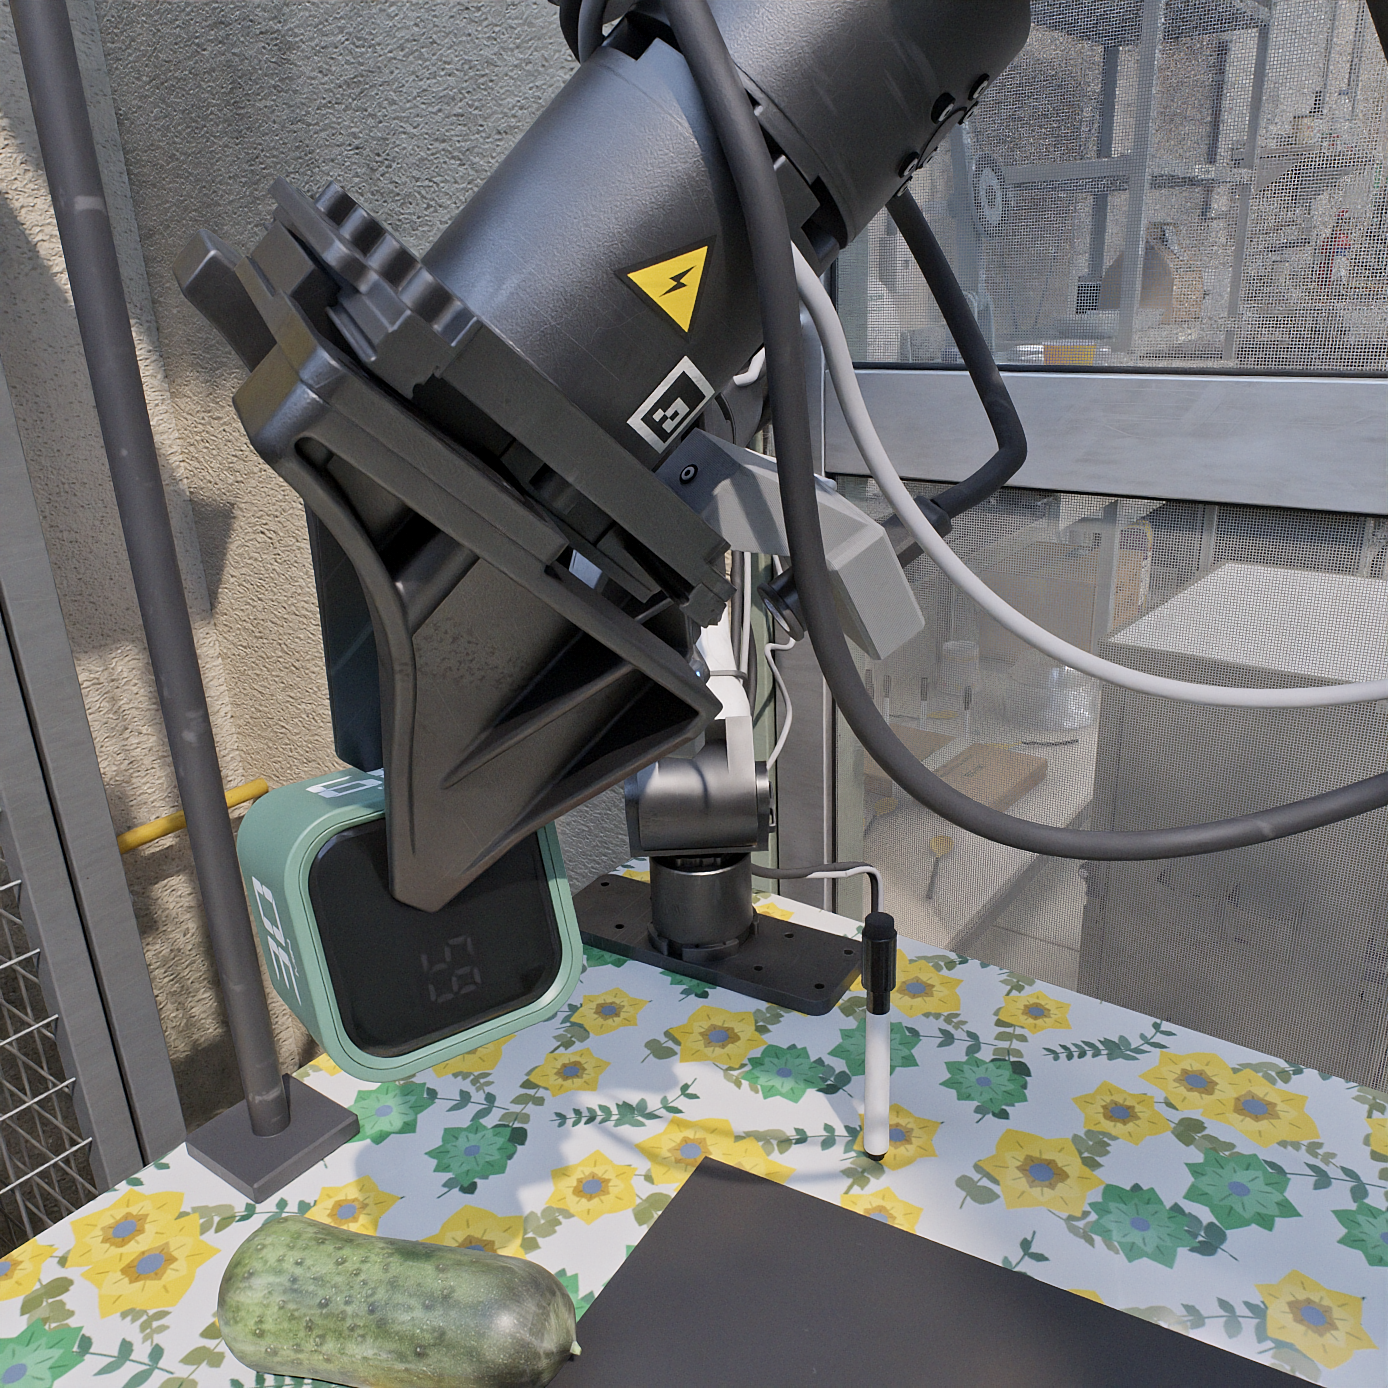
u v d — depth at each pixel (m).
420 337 0.168
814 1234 0.513
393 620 0.189
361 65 0.965
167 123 1.140
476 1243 0.519
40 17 0.405
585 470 0.199
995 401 0.287
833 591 0.275
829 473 0.831
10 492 0.665
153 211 1.197
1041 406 0.719
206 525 1.318
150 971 1.386
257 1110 0.566
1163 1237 0.507
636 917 0.753
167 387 1.278
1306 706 0.248
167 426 1.286
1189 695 0.247
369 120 0.978
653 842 0.660
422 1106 0.606
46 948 0.730
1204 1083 0.598
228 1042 1.492
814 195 0.210
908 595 0.278
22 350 1.154
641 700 0.237
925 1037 0.642
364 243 0.202
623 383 0.203
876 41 0.191
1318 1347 0.453
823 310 0.206
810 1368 0.451
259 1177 0.546
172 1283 0.505
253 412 0.166
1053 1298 0.476
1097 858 0.261
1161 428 0.682
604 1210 0.534
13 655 0.690
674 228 0.194
